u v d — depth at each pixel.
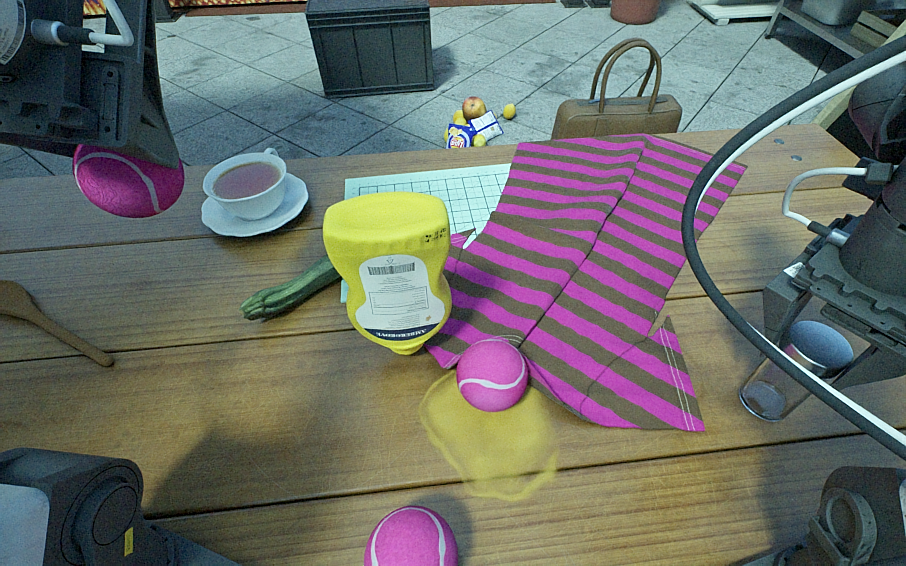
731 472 0.398
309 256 0.580
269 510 0.380
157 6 3.215
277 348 0.488
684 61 2.763
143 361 0.478
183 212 0.641
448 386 0.455
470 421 0.431
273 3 3.498
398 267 0.350
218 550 0.361
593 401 0.441
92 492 0.267
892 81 0.296
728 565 0.352
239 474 0.400
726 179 0.679
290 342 0.493
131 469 0.293
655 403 0.439
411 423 0.430
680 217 0.622
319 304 0.528
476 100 2.157
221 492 0.390
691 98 2.448
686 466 0.402
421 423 0.430
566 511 0.378
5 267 0.571
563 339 0.490
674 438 0.418
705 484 0.392
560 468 0.404
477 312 0.501
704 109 2.371
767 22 3.174
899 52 0.202
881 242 0.293
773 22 2.899
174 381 0.462
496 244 0.585
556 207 0.631
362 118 2.332
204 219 0.601
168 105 2.440
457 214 0.629
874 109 0.302
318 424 0.430
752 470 0.399
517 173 0.688
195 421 0.433
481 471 0.400
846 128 1.103
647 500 0.383
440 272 0.372
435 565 0.302
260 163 0.630
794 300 0.345
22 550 0.228
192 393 0.453
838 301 0.315
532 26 3.158
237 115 2.371
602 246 0.581
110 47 0.256
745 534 0.366
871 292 0.310
